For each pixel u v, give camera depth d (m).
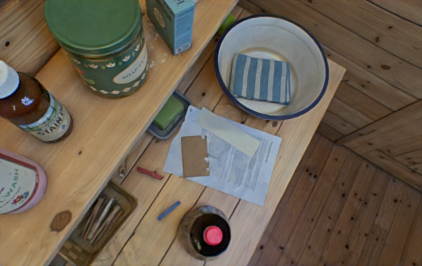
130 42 0.302
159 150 0.802
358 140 1.527
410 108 1.138
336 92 1.297
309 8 1.006
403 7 0.849
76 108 0.389
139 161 0.788
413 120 1.197
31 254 0.336
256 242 0.765
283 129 0.862
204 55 0.900
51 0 0.294
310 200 1.554
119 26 0.295
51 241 0.341
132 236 0.734
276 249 1.465
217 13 0.456
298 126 0.871
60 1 0.295
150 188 0.772
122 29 0.295
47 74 0.397
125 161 0.781
